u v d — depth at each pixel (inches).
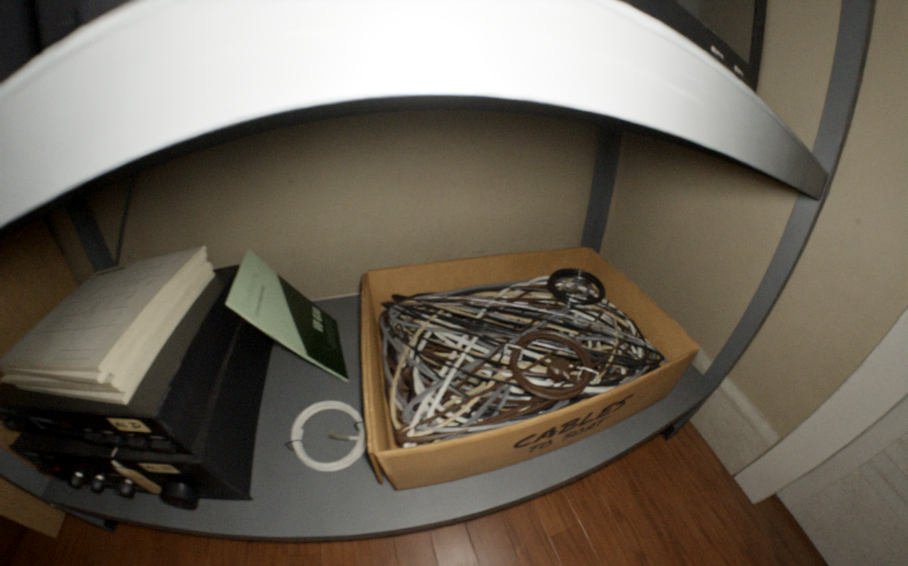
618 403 11.20
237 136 13.76
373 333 15.69
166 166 13.12
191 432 6.77
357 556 11.43
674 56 2.07
